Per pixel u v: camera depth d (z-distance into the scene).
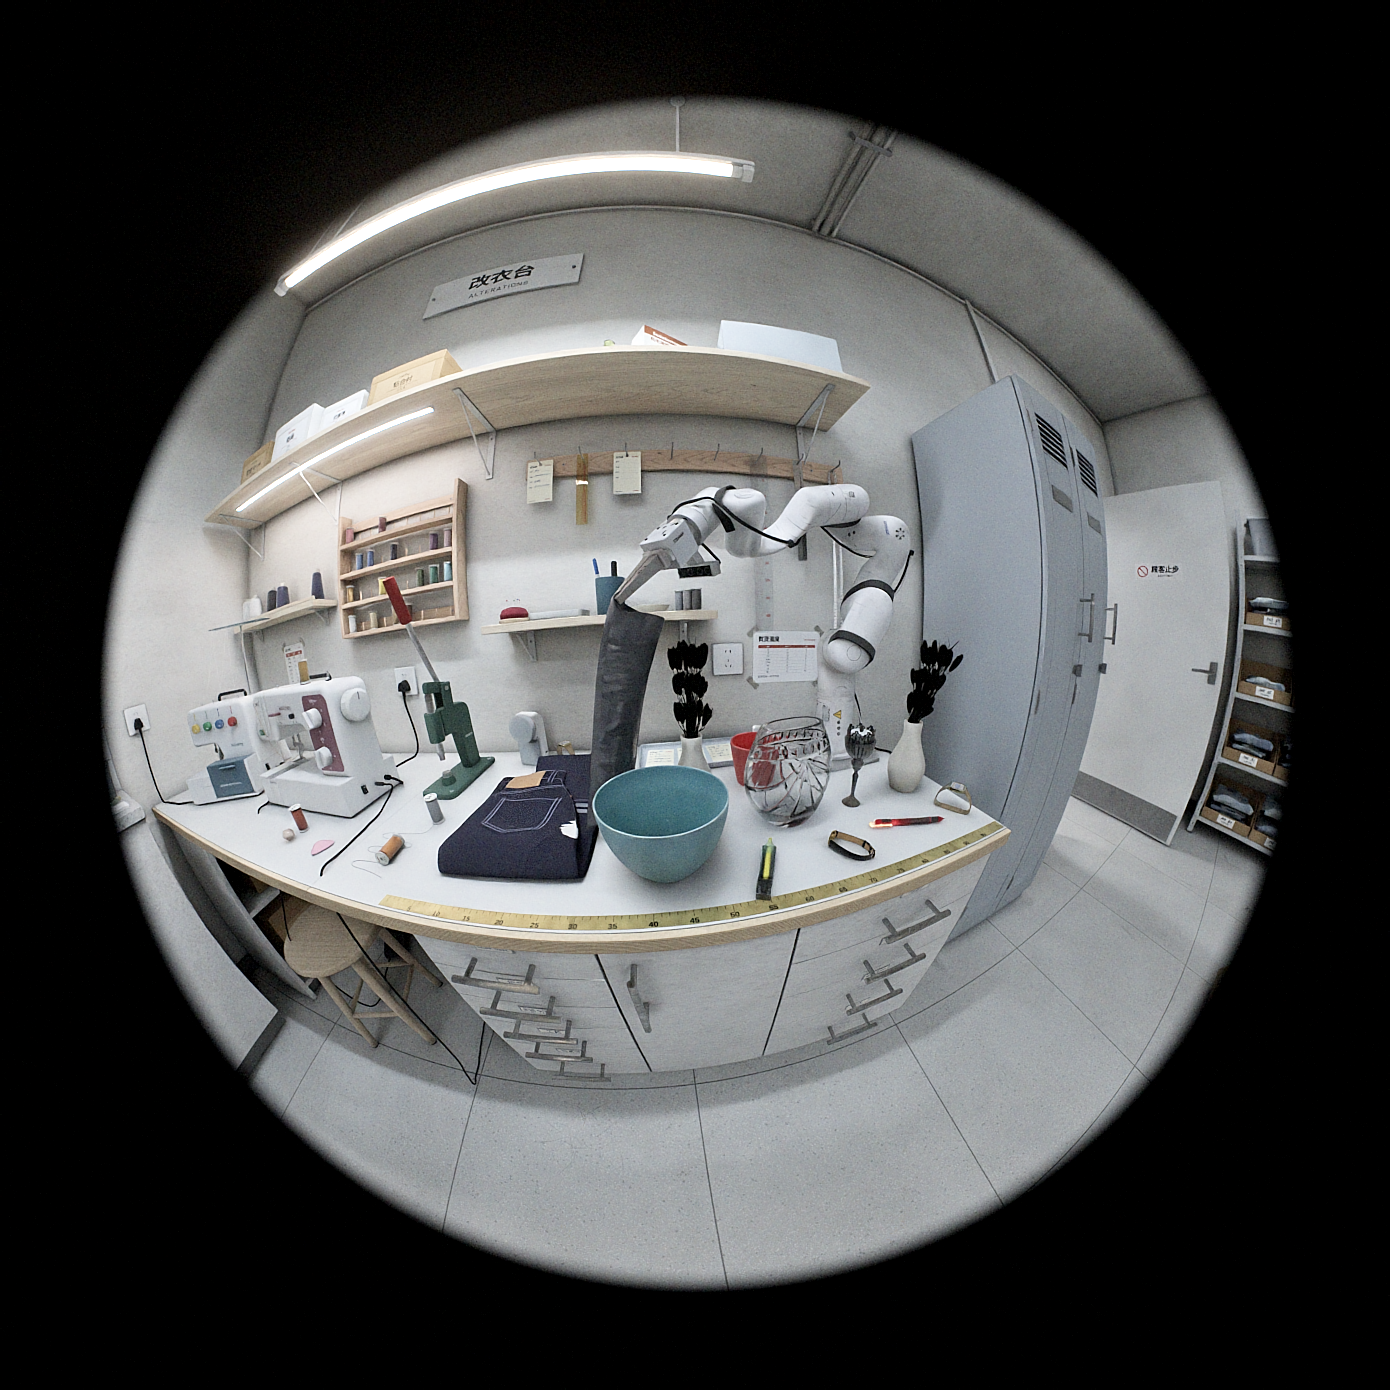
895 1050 0.449
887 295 0.604
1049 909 0.667
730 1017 0.392
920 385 0.720
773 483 0.759
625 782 0.454
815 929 0.353
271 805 0.358
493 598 0.724
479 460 0.630
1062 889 0.717
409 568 0.661
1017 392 0.355
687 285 0.559
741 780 0.625
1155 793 0.671
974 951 0.658
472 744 0.689
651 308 0.575
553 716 0.814
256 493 0.330
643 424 0.678
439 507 0.638
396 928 0.248
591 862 0.412
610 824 0.408
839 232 0.467
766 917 0.313
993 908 0.718
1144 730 0.786
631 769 0.468
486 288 0.442
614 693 0.436
